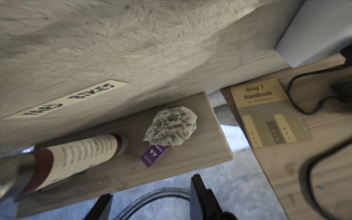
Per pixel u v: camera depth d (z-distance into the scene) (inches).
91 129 9.90
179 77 5.20
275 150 8.01
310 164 7.37
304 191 6.92
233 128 38.69
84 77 3.19
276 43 4.76
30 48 1.99
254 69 7.67
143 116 9.46
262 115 8.90
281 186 7.20
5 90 2.78
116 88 4.41
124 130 9.26
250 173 32.92
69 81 3.17
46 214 38.80
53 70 2.62
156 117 6.68
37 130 6.53
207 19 2.52
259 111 9.06
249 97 9.67
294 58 4.17
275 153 7.94
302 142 7.91
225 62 5.10
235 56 4.80
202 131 8.08
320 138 7.81
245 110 9.30
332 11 2.36
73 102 4.39
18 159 4.66
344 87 7.86
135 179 7.63
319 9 2.57
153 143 6.16
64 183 8.43
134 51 2.80
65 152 5.76
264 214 29.04
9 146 8.18
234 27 3.03
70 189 8.17
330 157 7.32
